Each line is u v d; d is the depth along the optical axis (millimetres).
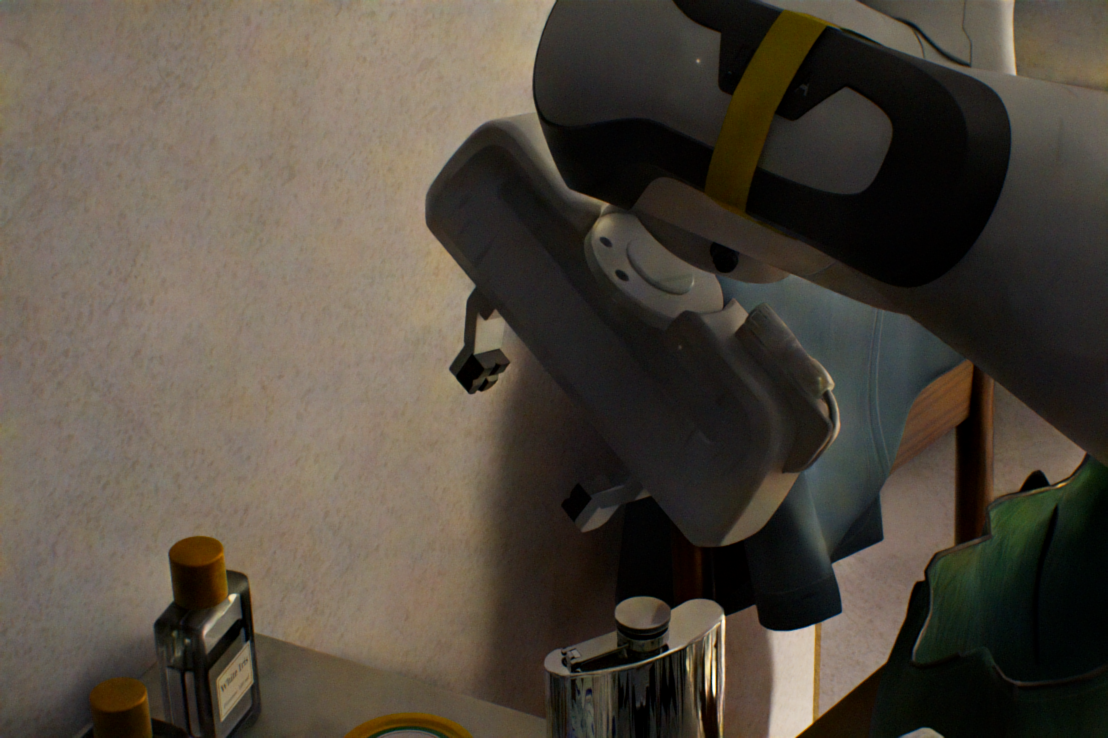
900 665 1752
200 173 1378
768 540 1782
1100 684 1669
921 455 2311
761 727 2377
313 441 1544
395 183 1566
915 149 722
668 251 1076
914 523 2347
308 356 1518
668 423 1056
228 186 1405
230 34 1376
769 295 1759
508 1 1646
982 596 1921
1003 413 2251
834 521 1875
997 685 1676
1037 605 2005
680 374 1051
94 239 1307
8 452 1280
